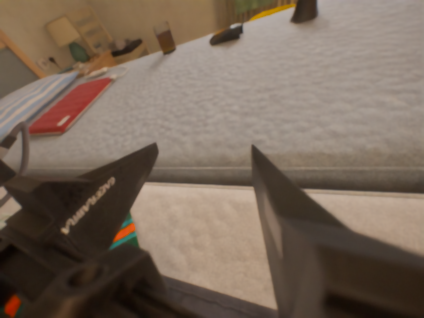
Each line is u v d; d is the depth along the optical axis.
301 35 0.463
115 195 0.094
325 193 0.199
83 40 1.578
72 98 0.756
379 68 0.286
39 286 0.057
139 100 0.545
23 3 1.244
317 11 0.502
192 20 1.717
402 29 0.335
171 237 0.216
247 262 0.173
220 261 0.181
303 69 0.355
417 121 0.209
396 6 0.399
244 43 0.562
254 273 0.165
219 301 0.160
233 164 0.268
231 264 0.176
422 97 0.226
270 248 0.059
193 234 0.209
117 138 0.429
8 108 0.769
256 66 0.432
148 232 0.231
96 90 0.721
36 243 0.063
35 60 1.283
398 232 0.151
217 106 0.374
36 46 1.299
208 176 0.286
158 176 0.329
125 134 0.429
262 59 0.445
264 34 0.557
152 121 0.426
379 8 0.419
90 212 0.081
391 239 0.149
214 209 0.222
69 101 0.751
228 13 1.609
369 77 0.281
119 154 0.380
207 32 1.772
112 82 0.794
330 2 0.548
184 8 1.653
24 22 1.238
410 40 0.307
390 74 0.270
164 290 0.056
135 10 1.756
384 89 0.255
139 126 0.431
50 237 0.066
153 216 0.245
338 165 0.214
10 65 1.088
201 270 0.182
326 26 0.448
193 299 0.167
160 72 0.654
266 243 0.066
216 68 0.506
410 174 0.189
